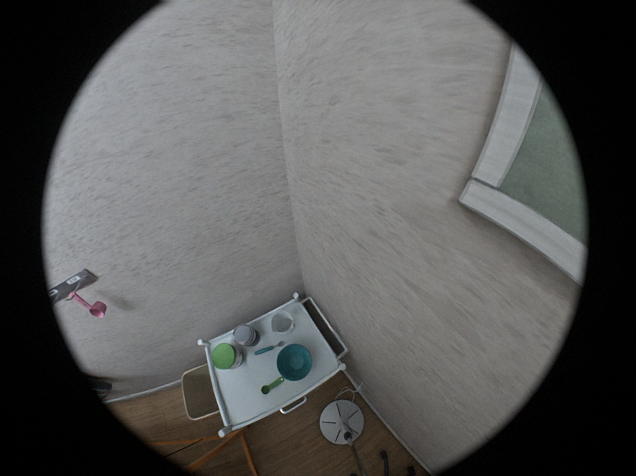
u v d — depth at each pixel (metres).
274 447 0.401
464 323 0.080
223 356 0.346
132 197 0.149
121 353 0.220
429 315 0.115
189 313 0.357
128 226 0.161
